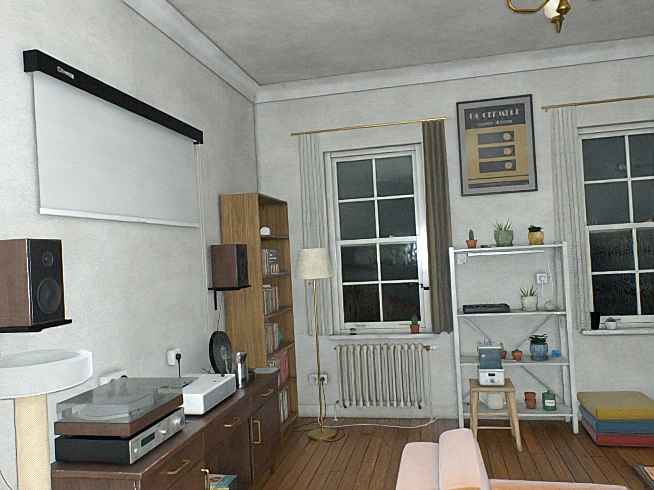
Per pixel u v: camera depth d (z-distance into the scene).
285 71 4.464
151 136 3.074
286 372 4.588
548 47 4.242
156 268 3.069
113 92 2.637
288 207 4.838
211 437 2.545
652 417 3.645
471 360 4.291
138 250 2.896
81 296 2.417
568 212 4.198
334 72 4.554
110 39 2.751
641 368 4.202
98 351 2.513
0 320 1.817
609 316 4.328
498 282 4.439
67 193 2.338
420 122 4.583
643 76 4.206
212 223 3.868
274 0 3.221
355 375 4.642
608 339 4.255
